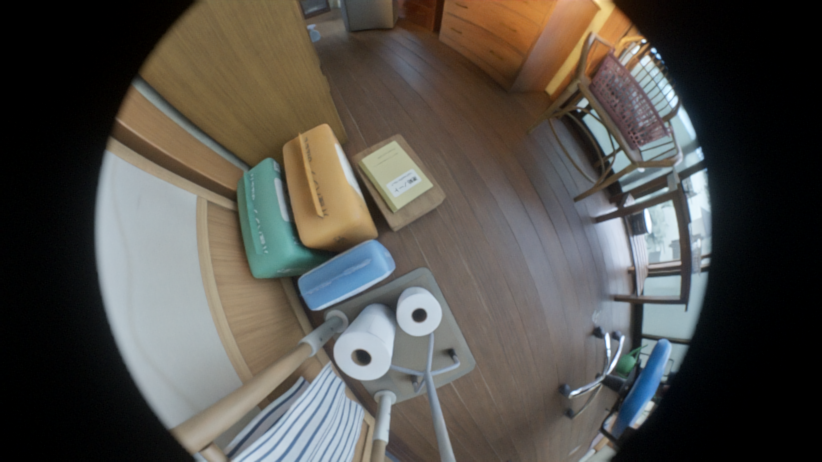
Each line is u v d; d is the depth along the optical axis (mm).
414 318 439
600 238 587
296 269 404
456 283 557
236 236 364
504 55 574
